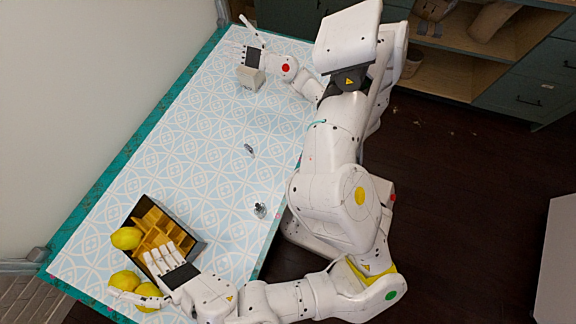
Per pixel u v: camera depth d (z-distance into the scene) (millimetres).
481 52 1454
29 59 592
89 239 789
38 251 744
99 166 876
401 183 1617
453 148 1727
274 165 894
